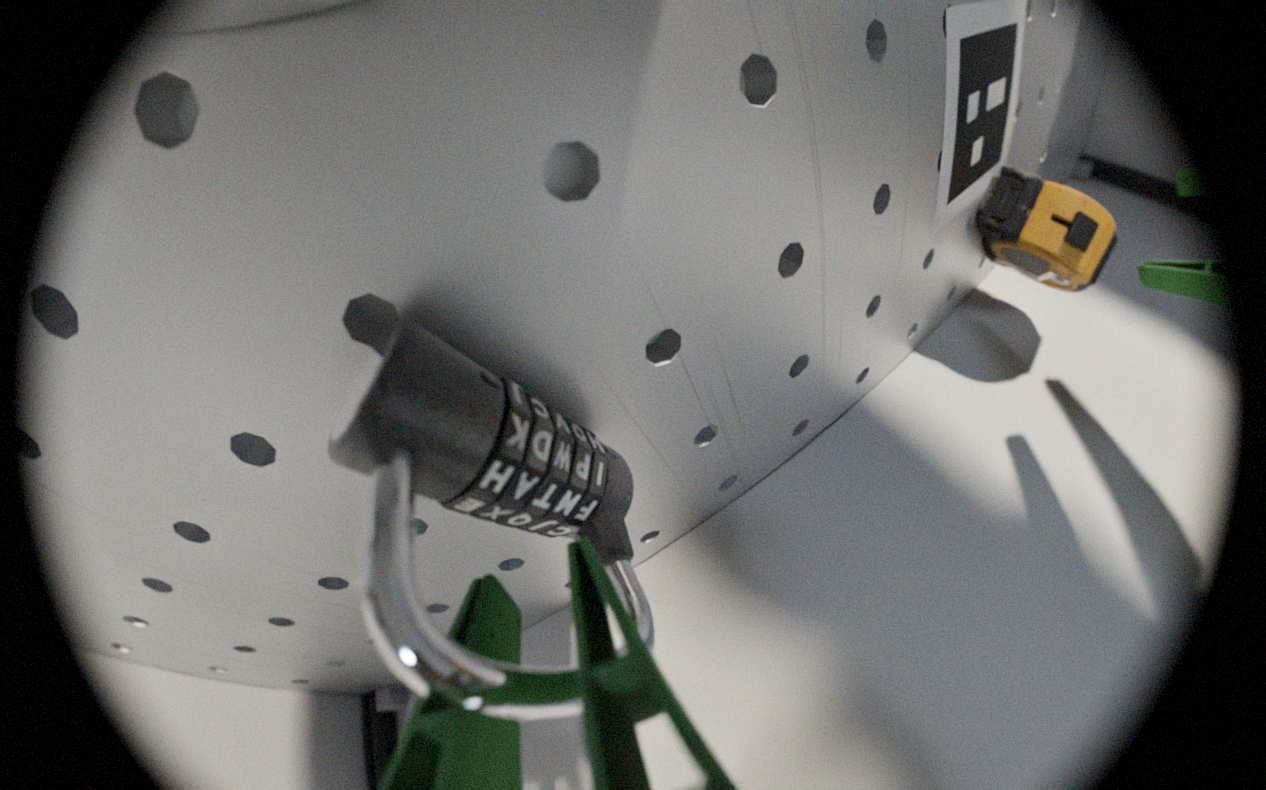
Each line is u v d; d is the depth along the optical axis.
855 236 0.105
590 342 0.087
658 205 0.072
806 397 0.158
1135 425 0.095
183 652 0.081
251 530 0.071
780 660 0.134
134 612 0.058
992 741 0.070
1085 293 0.145
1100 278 0.141
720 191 0.076
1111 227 0.084
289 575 0.087
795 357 0.133
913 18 0.058
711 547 0.184
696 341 0.103
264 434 0.060
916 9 0.056
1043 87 0.097
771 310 0.109
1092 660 0.063
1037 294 0.166
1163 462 0.077
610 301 0.083
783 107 0.067
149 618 0.063
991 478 0.132
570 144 0.064
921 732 0.087
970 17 0.060
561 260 0.071
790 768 0.101
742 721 0.123
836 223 0.098
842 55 0.061
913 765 0.080
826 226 0.097
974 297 0.193
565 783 0.127
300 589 0.093
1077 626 0.074
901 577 0.131
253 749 0.094
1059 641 0.076
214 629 0.083
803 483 0.183
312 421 0.065
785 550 0.166
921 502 0.146
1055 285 0.130
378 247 0.053
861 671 0.115
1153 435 0.086
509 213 0.061
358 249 0.051
